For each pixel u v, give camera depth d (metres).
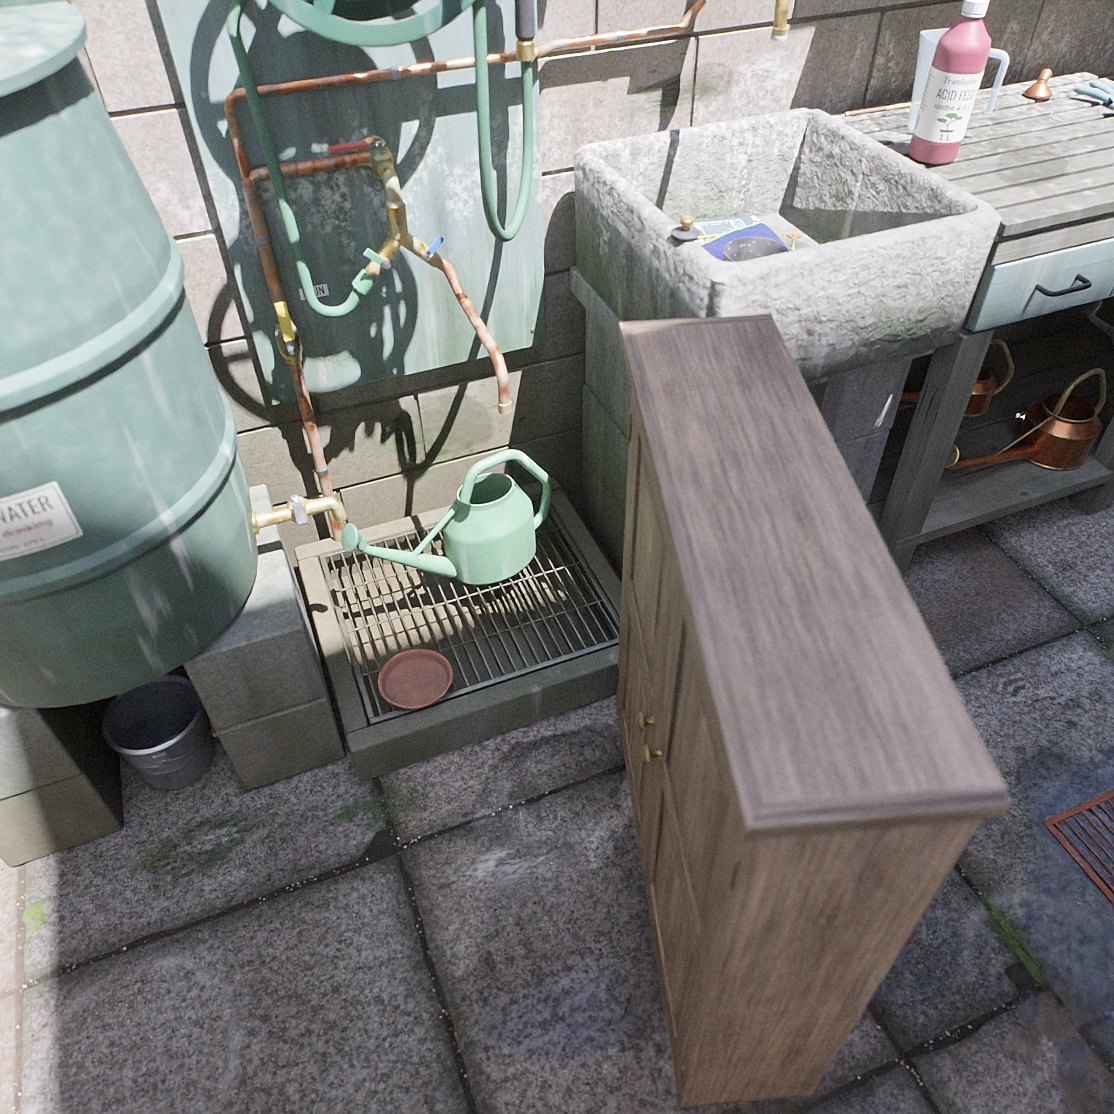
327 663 1.742
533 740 1.733
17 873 1.556
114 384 1.064
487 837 1.590
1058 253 1.509
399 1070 1.327
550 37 1.518
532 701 1.707
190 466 1.221
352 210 1.554
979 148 1.632
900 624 0.827
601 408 1.863
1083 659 1.856
